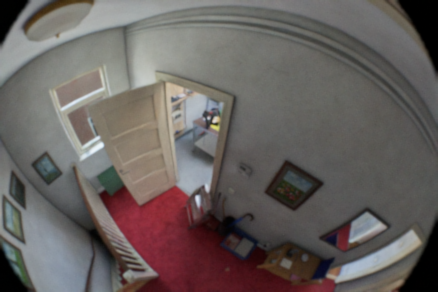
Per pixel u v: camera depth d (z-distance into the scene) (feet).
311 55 1.833
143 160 6.164
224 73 3.180
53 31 0.496
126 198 7.947
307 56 1.892
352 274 3.142
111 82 5.659
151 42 4.048
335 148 2.328
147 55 4.543
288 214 4.126
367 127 1.655
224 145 4.364
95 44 3.871
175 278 5.050
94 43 3.800
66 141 4.763
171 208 8.006
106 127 4.119
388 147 1.376
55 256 2.039
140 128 5.180
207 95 3.797
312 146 2.688
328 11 0.810
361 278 2.303
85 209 6.997
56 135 4.143
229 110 3.580
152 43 4.047
